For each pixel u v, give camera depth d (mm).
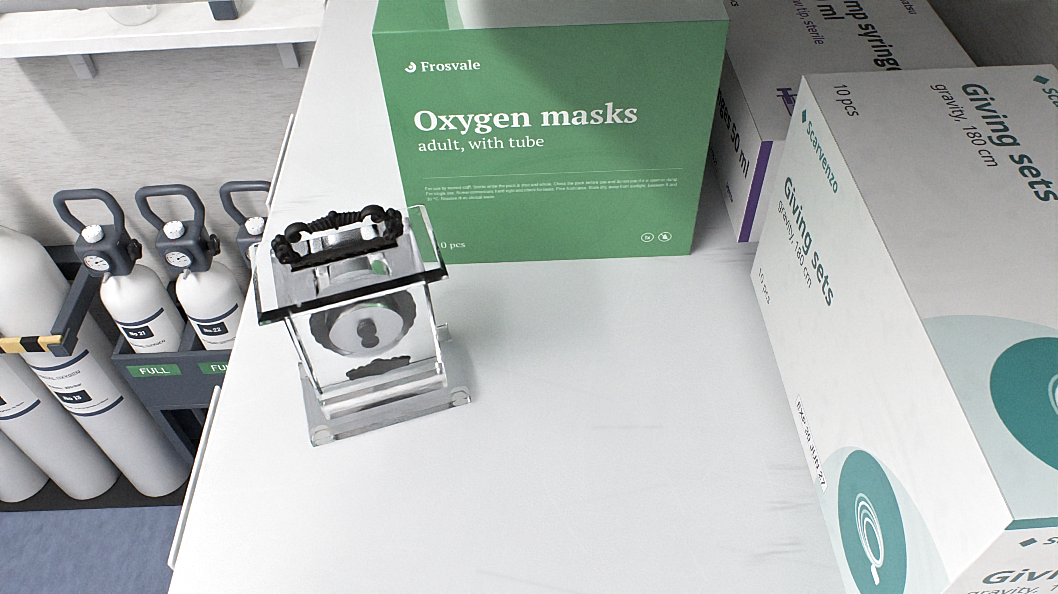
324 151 601
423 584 379
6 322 1356
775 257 451
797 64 512
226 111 1277
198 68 1215
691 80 417
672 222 495
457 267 517
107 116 1274
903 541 309
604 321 484
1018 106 371
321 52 693
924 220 322
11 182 1368
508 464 421
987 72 390
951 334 283
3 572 1748
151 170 1362
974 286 297
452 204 478
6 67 1198
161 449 1765
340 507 407
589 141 445
